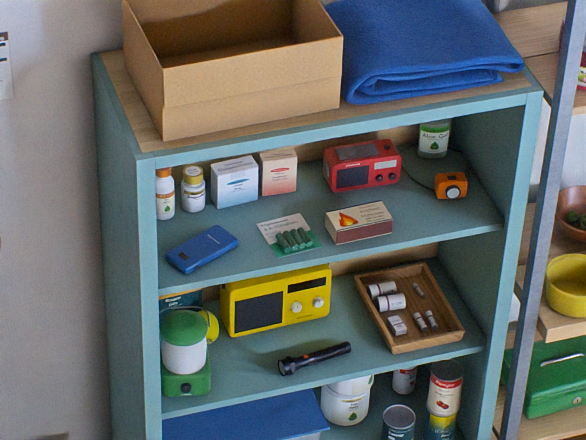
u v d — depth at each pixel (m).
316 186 3.576
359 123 3.161
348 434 3.983
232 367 3.650
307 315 3.756
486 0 3.506
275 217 3.494
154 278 3.242
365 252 3.432
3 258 3.559
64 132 3.406
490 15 3.391
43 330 3.721
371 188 3.576
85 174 3.489
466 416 3.955
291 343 3.712
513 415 3.812
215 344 3.702
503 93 3.243
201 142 3.098
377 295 3.795
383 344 3.718
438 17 3.329
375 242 3.444
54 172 3.460
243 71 3.053
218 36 3.302
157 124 3.107
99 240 3.611
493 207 3.540
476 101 3.220
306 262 3.398
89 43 3.292
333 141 3.630
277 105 3.136
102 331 3.779
